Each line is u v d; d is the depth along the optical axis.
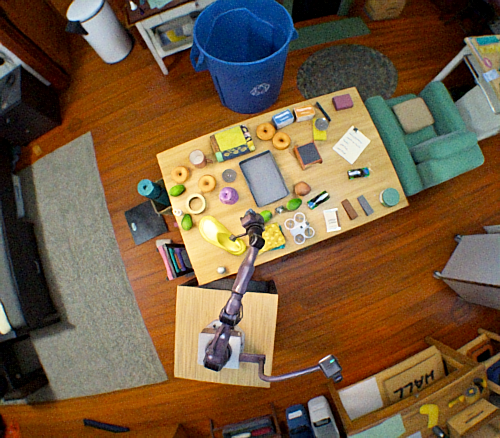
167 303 2.167
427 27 2.358
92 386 2.102
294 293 2.149
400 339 2.082
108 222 2.239
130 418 2.071
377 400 1.867
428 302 2.104
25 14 1.639
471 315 2.074
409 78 2.299
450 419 1.298
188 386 2.095
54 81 2.207
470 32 2.131
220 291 1.515
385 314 2.109
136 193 2.263
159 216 2.211
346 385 2.060
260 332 1.487
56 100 2.326
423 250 2.148
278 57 1.594
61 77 2.241
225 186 1.490
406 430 1.319
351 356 2.084
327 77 2.309
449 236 2.151
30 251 2.099
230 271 1.447
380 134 1.686
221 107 2.311
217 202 1.483
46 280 2.207
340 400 1.743
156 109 2.329
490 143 2.219
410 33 2.351
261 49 2.120
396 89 2.290
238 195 1.483
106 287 2.187
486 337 1.932
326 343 2.102
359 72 2.309
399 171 1.641
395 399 1.839
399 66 2.313
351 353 2.087
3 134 1.972
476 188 2.182
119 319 2.159
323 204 1.466
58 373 2.118
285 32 1.704
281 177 1.467
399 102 1.838
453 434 1.223
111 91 2.366
